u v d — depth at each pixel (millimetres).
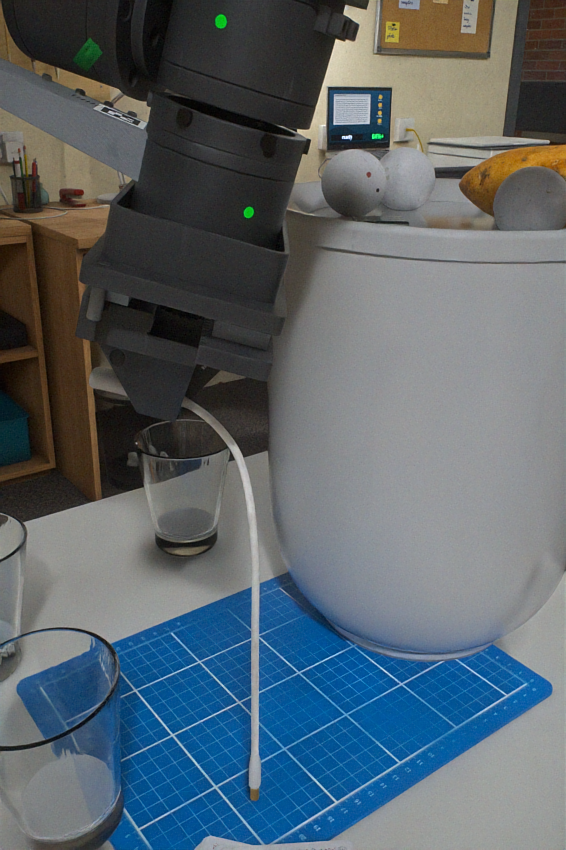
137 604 641
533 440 472
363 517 501
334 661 578
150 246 273
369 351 457
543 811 466
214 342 283
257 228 292
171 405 330
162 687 550
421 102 3366
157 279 271
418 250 421
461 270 422
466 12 3337
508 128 3708
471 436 463
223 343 285
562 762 500
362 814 458
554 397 465
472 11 3355
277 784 476
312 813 458
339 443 492
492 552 499
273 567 693
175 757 494
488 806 468
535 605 547
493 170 496
